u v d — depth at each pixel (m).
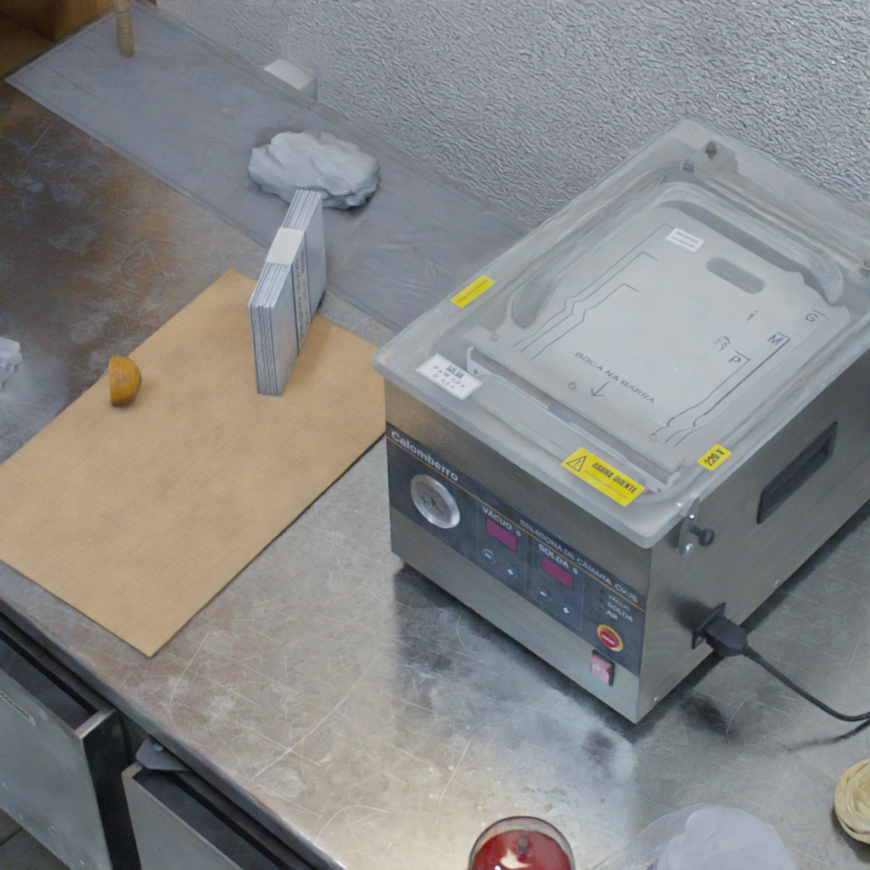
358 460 2.647
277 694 2.429
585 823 2.316
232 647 2.472
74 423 2.686
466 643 2.471
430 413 2.302
